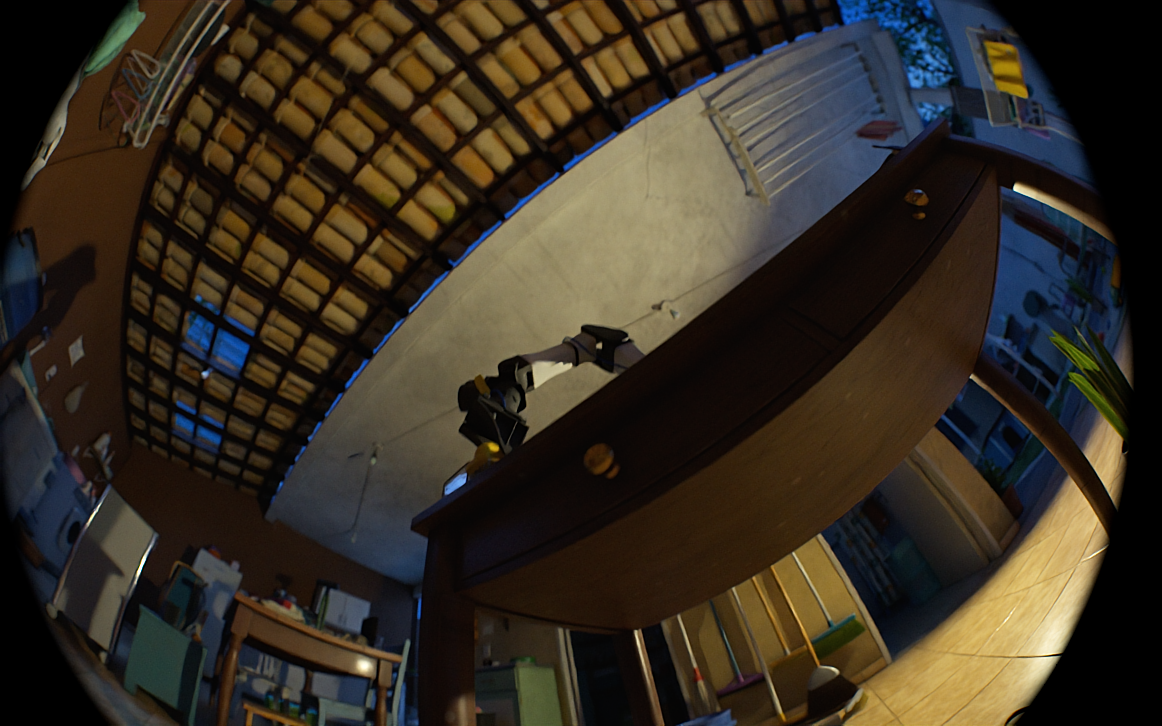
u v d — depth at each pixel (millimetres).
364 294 2154
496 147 1770
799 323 268
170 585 518
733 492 286
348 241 1889
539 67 1475
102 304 640
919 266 182
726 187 1965
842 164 1834
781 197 2019
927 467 1055
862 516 2345
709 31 1379
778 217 2114
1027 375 1360
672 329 2566
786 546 448
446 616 304
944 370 279
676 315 2248
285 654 868
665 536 311
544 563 305
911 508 1266
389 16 898
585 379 2712
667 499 269
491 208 1962
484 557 346
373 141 1451
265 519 3149
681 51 1475
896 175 218
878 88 1154
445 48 1195
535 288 2239
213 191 1095
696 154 1822
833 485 350
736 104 1603
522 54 1352
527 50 1372
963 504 732
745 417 253
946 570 845
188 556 1770
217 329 1697
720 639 1333
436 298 2050
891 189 229
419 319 2108
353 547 3792
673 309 2469
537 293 2261
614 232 2091
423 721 197
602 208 1991
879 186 228
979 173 118
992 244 161
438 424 2759
